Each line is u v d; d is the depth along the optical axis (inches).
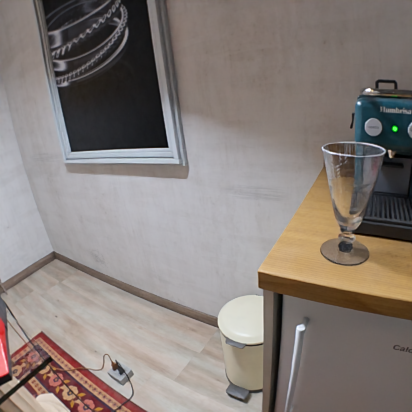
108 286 72.47
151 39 35.32
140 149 45.18
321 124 29.57
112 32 38.02
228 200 41.06
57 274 79.99
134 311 62.64
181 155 40.90
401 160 16.89
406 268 12.77
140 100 41.14
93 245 69.52
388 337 13.28
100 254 69.46
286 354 18.26
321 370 17.16
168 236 51.66
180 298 58.47
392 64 22.54
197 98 36.40
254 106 32.86
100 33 39.26
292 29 26.25
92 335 56.13
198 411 38.66
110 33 38.29
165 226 50.90
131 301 66.05
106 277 72.37
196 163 41.23
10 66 58.97
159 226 51.81
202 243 47.72
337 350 15.66
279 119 31.96
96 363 48.92
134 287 66.42
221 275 48.67
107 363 48.91
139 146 45.40
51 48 47.02
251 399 39.62
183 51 34.19
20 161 74.24
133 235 57.58
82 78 45.83
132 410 39.10
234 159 37.61
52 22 43.82
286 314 16.65
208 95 35.37
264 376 20.30
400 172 17.26
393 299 11.22
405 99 14.75
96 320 60.54
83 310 64.03
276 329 18.31
